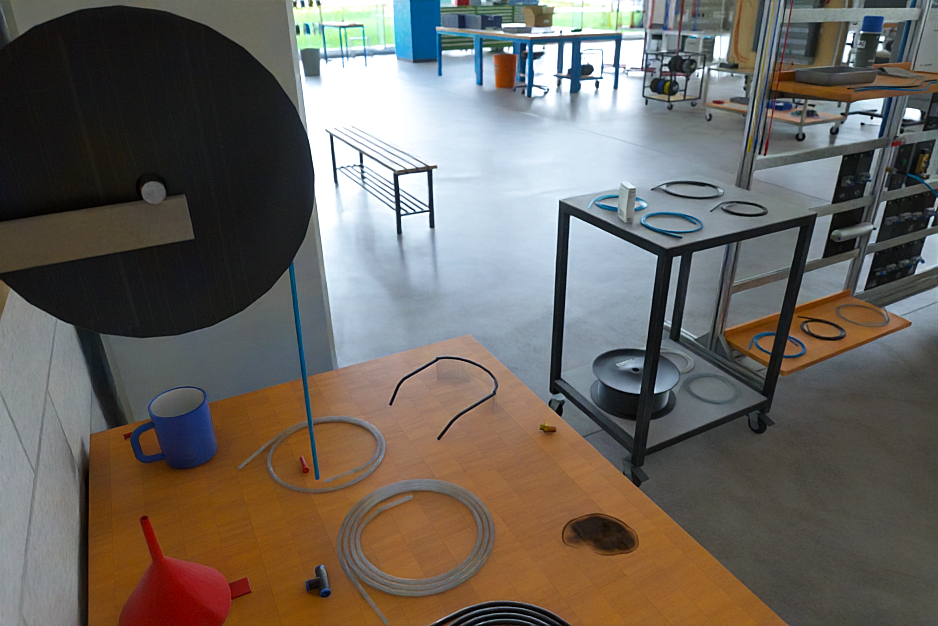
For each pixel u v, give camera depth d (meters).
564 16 32.911
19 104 0.498
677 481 2.115
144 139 0.550
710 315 3.169
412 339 2.999
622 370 2.218
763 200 2.042
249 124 0.586
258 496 0.878
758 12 6.876
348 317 3.209
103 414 1.279
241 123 0.583
